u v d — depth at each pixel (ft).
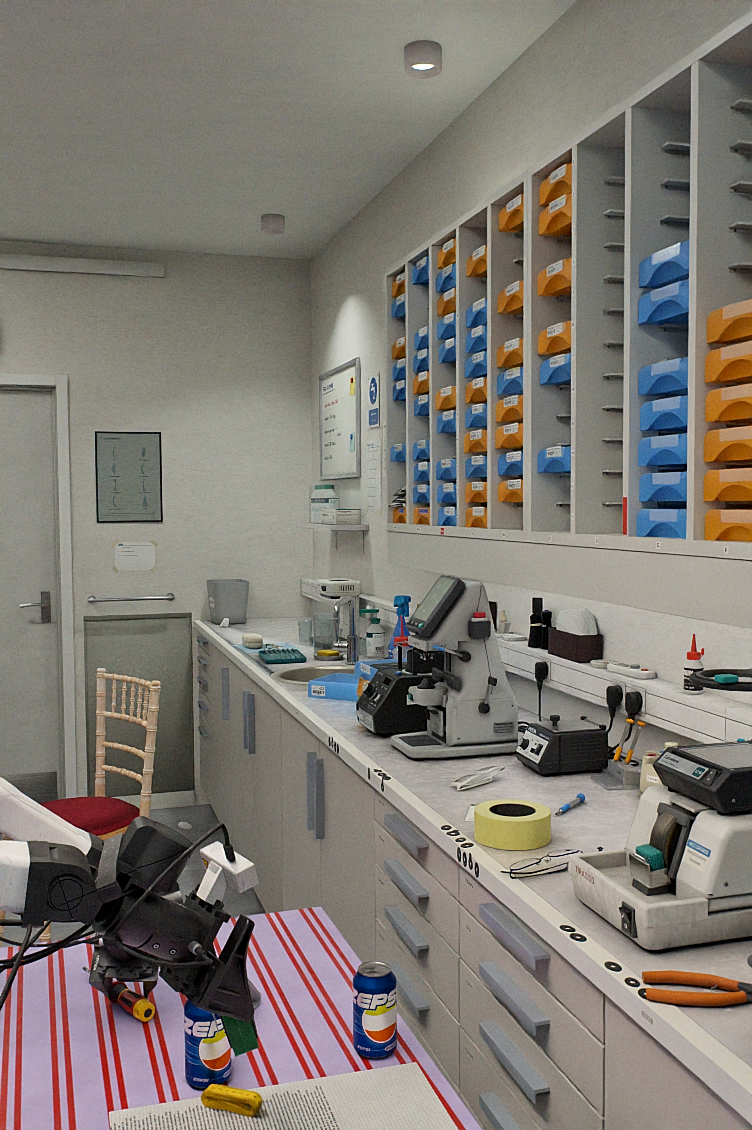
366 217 13.996
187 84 9.935
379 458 13.664
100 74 9.691
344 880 8.344
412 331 9.678
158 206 14.001
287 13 8.509
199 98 10.280
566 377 6.922
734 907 4.407
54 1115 4.443
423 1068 4.793
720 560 5.195
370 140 11.504
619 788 6.799
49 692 16.469
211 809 16.791
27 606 16.116
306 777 9.197
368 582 14.295
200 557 16.846
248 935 3.672
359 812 7.874
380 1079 4.702
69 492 16.171
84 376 16.188
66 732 16.346
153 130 11.152
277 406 17.076
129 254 16.285
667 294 5.653
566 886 5.099
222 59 9.381
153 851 3.557
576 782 6.985
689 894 4.465
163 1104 4.517
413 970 6.727
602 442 6.649
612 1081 4.288
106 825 10.844
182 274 16.531
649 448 5.850
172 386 16.578
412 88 10.067
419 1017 6.633
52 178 12.769
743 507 5.467
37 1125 4.372
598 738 7.194
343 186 13.170
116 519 16.428
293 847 10.181
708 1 6.669
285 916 6.567
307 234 15.511
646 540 5.822
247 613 17.113
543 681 8.668
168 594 16.712
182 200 13.731
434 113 10.718
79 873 3.447
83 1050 4.971
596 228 6.559
